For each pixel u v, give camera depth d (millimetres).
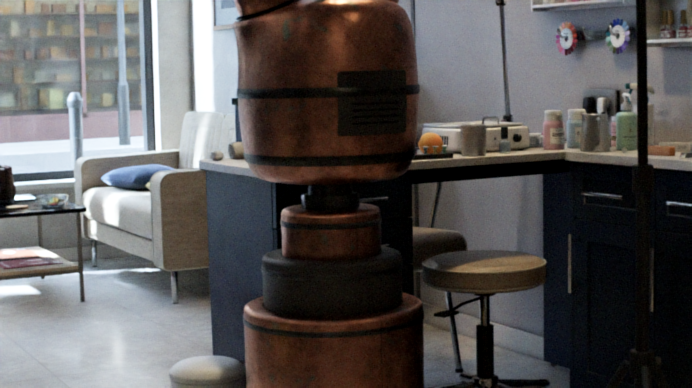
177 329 4730
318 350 2445
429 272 3286
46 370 4075
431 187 4668
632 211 3184
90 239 6259
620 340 3266
